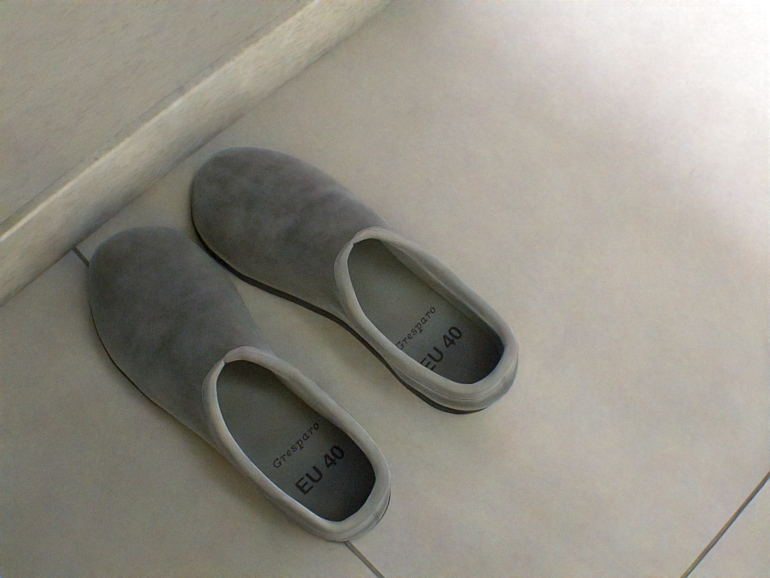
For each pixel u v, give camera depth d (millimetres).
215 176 617
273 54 644
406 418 620
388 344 578
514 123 704
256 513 590
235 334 555
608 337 652
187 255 595
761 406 644
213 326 556
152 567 573
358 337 625
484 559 593
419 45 721
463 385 575
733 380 649
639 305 662
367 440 558
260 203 604
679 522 611
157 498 588
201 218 619
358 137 688
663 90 727
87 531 577
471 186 682
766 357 657
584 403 634
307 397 585
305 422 599
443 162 687
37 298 625
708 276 675
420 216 671
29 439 593
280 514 592
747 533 612
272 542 585
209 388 536
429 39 723
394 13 729
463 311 628
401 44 719
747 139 719
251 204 605
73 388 607
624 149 705
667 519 611
